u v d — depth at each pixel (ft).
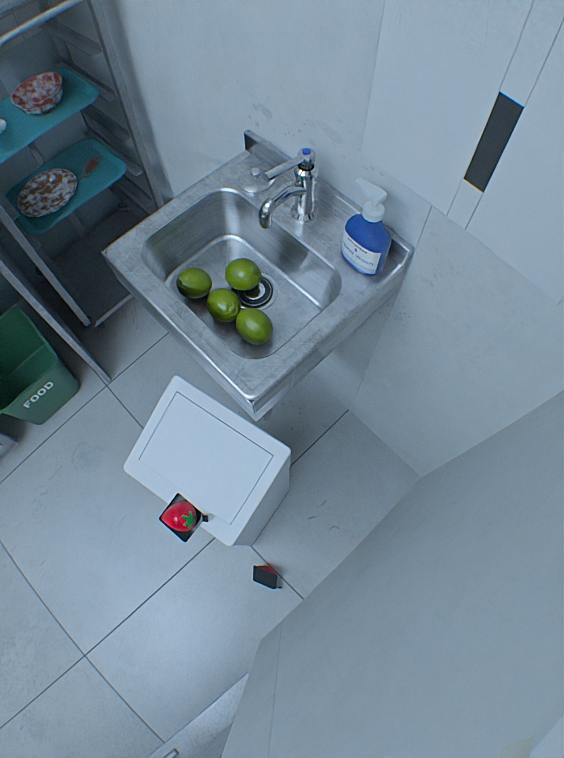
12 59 3.383
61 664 4.205
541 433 1.993
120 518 4.785
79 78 3.312
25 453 5.013
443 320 2.678
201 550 4.691
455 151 1.288
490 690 0.744
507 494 1.737
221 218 2.930
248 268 2.763
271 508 4.240
